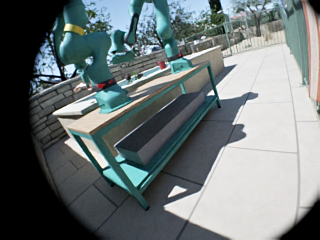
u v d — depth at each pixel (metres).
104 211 0.699
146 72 3.193
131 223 0.600
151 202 0.686
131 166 0.775
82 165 1.241
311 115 0.865
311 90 0.658
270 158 0.699
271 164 0.665
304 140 0.714
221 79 2.432
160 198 0.695
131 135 0.913
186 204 0.624
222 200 0.589
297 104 1.036
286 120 0.920
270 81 1.641
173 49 1.110
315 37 0.529
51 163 1.496
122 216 0.646
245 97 1.467
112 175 0.747
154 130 0.871
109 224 0.613
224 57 5.132
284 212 0.449
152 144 0.787
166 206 0.643
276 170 0.625
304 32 0.933
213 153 0.880
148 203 0.685
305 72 1.136
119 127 1.147
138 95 0.786
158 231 0.538
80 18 0.545
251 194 0.568
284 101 1.144
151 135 0.823
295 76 1.531
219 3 14.195
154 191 0.748
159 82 0.988
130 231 0.561
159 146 0.829
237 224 0.477
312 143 0.673
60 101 2.374
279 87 1.415
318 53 0.547
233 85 1.941
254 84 1.719
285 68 1.897
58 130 2.318
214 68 2.703
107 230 0.581
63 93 2.424
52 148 2.025
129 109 0.606
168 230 0.532
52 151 1.891
